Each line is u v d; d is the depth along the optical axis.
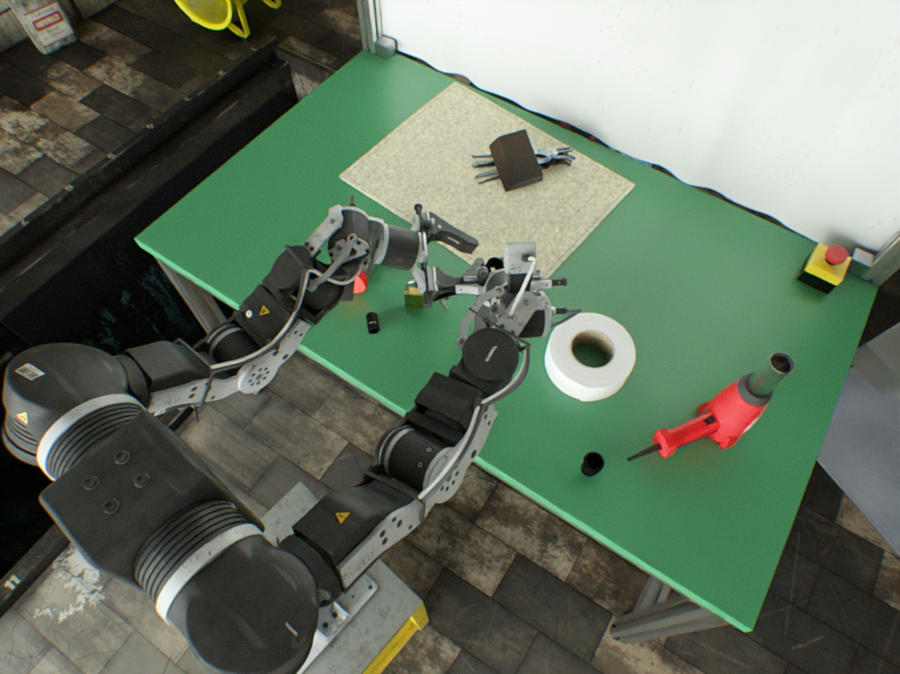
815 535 1.712
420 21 1.456
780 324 1.169
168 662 1.511
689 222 1.293
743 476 1.014
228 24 2.647
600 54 1.254
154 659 1.513
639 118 1.302
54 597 1.577
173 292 2.864
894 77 0.975
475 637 1.560
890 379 1.188
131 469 0.503
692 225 1.289
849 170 1.127
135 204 2.425
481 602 1.603
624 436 1.045
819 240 1.269
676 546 0.954
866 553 1.690
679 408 1.074
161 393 0.656
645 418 1.063
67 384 0.566
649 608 1.302
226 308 3.281
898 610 1.616
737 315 1.177
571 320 1.097
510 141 1.318
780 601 1.621
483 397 0.641
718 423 0.990
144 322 2.795
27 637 1.528
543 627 1.576
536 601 1.607
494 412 0.659
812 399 1.090
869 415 1.281
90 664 1.502
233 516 0.533
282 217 1.270
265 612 0.474
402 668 1.520
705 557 0.947
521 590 1.620
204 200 1.288
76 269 2.334
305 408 1.867
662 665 1.538
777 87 1.097
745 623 0.900
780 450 1.039
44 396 0.547
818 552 1.688
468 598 1.607
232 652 0.452
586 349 1.130
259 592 0.482
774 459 1.031
